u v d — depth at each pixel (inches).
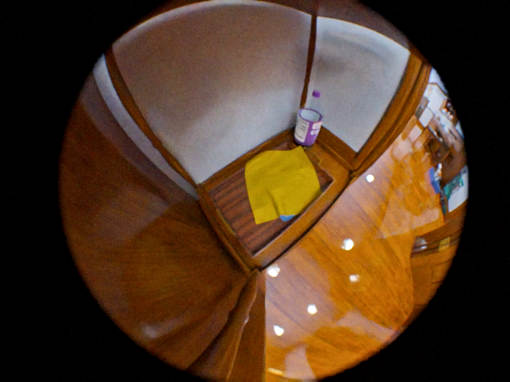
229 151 21.64
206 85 10.58
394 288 10.77
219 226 17.55
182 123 12.19
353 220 21.78
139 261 3.46
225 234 17.42
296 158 23.37
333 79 16.53
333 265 18.00
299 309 14.29
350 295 14.03
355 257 18.04
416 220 18.26
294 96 20.82
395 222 19.86
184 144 14.48
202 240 13.94
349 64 11.54
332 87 18.06
